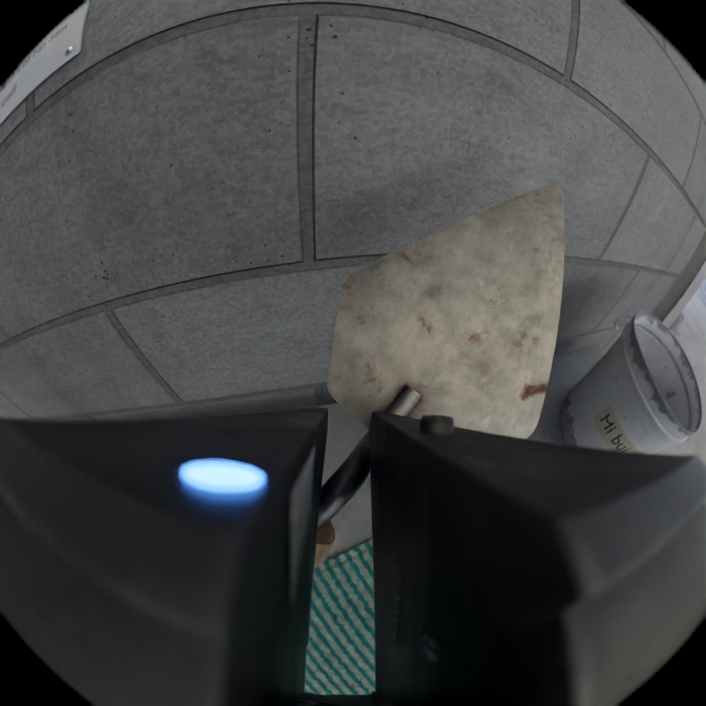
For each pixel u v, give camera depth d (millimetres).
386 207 202
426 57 107
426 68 114
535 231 123
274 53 93
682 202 199
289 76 109
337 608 225
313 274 241
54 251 131
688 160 121
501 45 92
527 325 119
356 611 224
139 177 128
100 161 104
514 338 119
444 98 133
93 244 148
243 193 166
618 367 258
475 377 120
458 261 127
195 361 293
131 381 290
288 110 127
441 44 97
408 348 125
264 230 195
